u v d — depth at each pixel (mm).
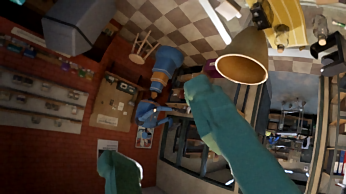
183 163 3192
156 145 2256
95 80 734
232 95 2043
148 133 1499
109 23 491
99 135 945
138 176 58
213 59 1814
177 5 722
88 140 745
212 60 1814
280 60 1672
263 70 349
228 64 345
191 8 807
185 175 2029
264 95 2134
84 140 676
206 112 53
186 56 1752
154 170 2201
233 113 55
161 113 2304
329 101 1673
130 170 53
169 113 2365
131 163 56
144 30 945
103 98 940
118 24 622
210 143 53
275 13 233
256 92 1941
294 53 414
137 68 1462
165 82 1653
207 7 224
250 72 378
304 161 8078
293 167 8097
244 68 377
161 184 2158
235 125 50
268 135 4215
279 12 228
